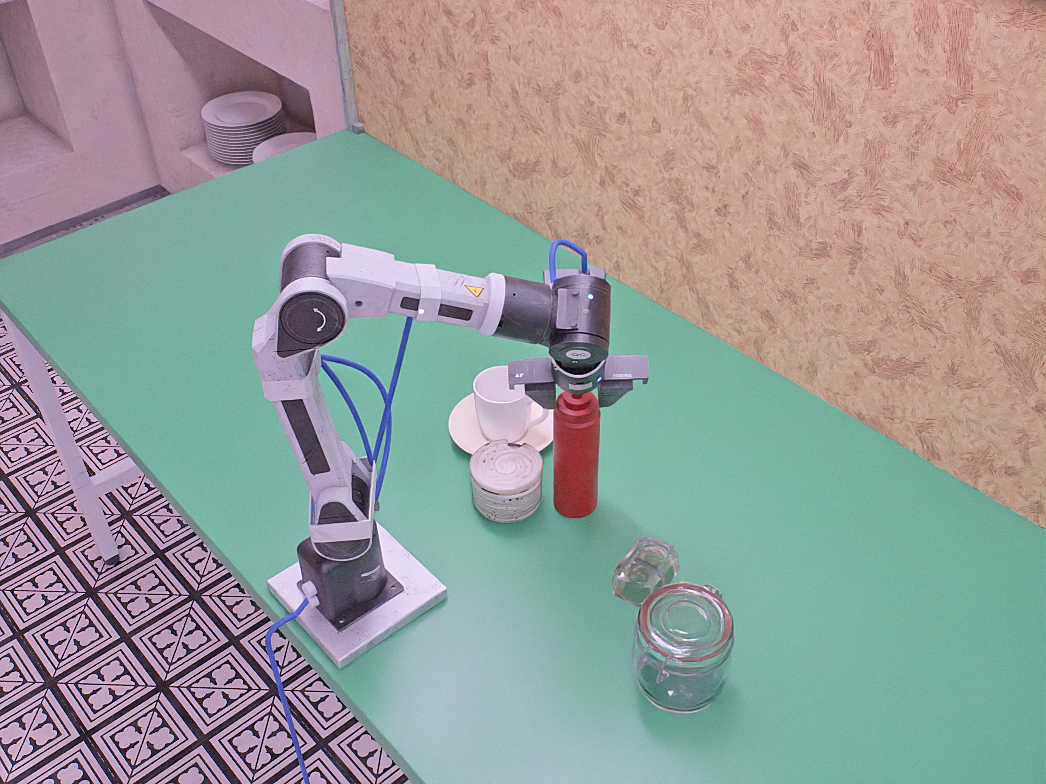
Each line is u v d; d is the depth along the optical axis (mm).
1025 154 1101
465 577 1252
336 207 1905
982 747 1071
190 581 2190
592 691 1130
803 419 1450
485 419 1387
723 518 1315
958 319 1253
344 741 1902
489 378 1420
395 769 1859
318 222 1867
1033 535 1283
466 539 1297
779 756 1068
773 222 1407
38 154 3119
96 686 2001
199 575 2202
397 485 1370
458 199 1918
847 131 1255
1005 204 1143
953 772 1051
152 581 2192
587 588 1235
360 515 1102
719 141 1416
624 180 1596
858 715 1101
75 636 2090
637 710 1111
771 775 1052
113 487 2132
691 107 1428
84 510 2113
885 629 1183
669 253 1592
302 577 1190
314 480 1079
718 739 1084
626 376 1138
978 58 1094
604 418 1460
